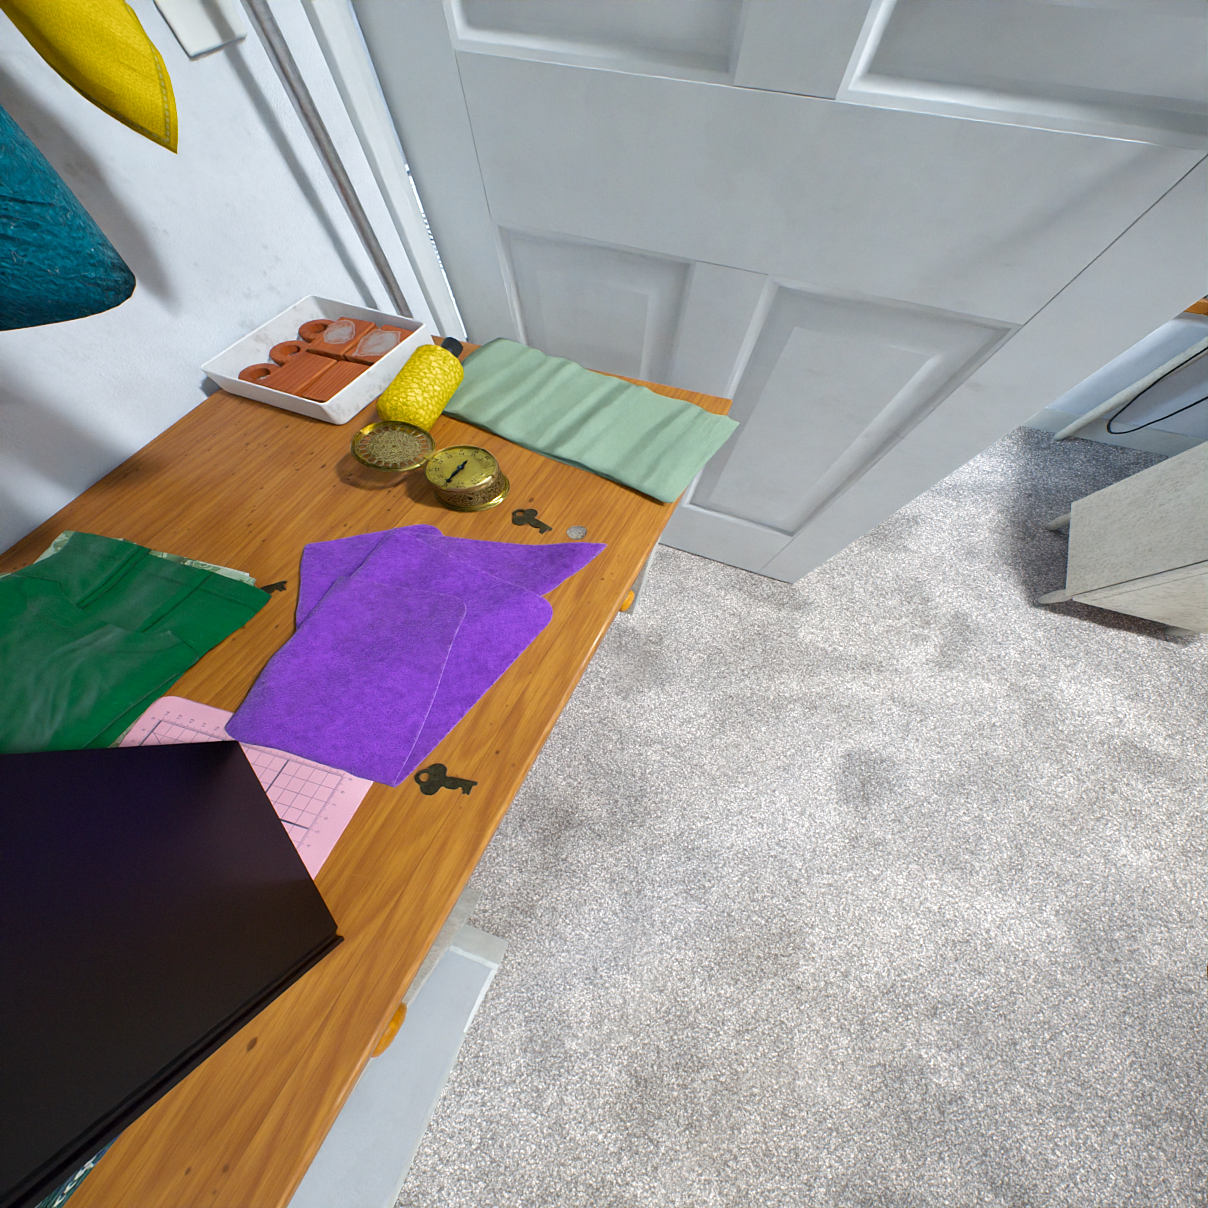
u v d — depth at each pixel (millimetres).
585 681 1039
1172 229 336
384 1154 417
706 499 922
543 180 460
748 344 555
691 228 453
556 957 810
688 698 1021
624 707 1012
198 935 174
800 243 431
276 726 258
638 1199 678
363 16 388
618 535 344
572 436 383
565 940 821
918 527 1233
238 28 329
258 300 428
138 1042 138
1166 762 958
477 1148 702
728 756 964
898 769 952
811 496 794
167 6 295
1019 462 1338
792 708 1010
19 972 129
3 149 147
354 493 363
